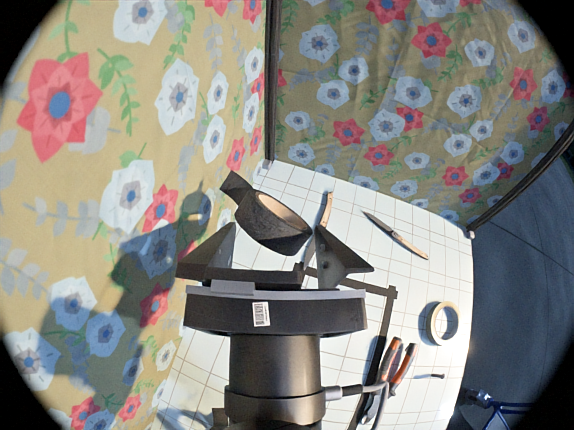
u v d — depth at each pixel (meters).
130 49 0.092
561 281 1.114
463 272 0.423
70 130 0.077
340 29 0.243
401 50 0.236
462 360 0.309
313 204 0.492
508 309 1.045
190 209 0.265
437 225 0.488
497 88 0.194
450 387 0.278
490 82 0.195
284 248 0.195
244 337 0.102
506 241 1.383
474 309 1.076
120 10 0.063
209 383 0.290
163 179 0.193
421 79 0.260
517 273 1.211
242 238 0.439
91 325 0.119
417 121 0.327
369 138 0.403
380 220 0.478
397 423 0.249
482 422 0.558
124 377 0.160
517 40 0.106
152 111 0.145
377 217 0.487
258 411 0.074
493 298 1.108
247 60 0.259
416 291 0.400
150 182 0.175
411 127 0.343
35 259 0.066
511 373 0.731
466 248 0.458
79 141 0.087
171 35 0.119
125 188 0.145
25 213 0.056
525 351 0.801
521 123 0.206
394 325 0.363
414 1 0.159
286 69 0.333
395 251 0.446
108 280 0.142
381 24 0.213
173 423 0.230
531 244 1.387
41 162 0.062
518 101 0.182
